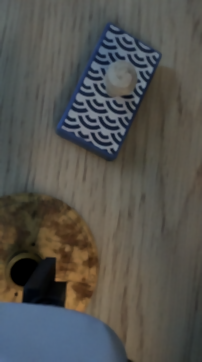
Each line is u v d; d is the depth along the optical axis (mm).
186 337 200
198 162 210
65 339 65
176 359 197
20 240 177
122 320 190
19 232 177
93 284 186
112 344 66
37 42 189
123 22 204
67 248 183
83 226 186
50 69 190
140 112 203
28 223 179
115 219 193
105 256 190
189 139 210
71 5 196
